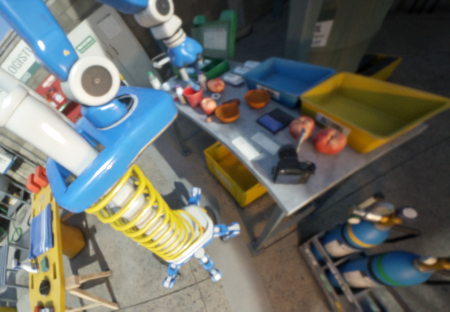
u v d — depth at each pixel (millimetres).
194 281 1062
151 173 1655
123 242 1622
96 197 390
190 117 691
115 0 158
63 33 183
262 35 859
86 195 377
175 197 1388
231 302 828
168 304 1131
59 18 1202
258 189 785
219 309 867
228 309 825
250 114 451
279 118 351
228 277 900
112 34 1270
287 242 658
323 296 406
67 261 2083
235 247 925
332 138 182
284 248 666
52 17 157
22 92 236
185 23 1223
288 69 283
